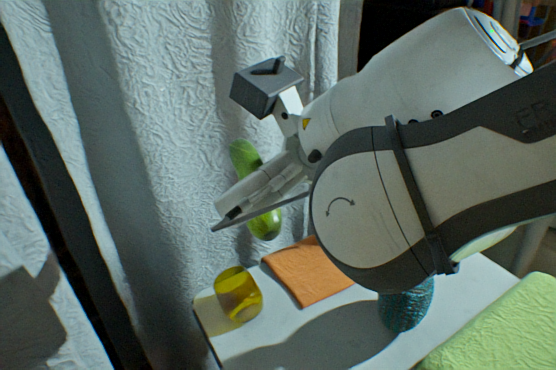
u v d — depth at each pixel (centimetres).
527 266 145.4
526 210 15.7
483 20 24.0
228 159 92.9
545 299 68.1
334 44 104.9
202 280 106.6
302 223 120.0
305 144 34.7
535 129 15.2
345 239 20.6
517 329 63.6
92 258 102.0
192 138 86.0
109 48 66.2
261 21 78.4
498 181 16.2
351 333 67.3
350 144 21.6
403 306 59.4
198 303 73.9
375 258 19.8
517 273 148.1
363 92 29.6
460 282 76.3
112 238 89.0
